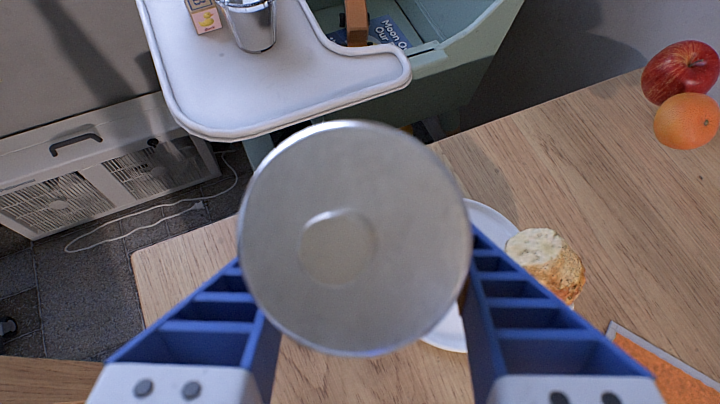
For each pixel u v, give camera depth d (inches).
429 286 3.68
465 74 28.51
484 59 27.88
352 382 15.93
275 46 24.39
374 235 3.55
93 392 3.80
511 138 21.06
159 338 4.46
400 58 23.89
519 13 33.81
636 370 3.86
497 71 39.15
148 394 3.76
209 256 17.84
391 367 16.22
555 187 19.94
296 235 3.86
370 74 23.74
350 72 23.75
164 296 17.04
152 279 17.32
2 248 47.65
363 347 3.79
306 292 3.86
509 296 5.13
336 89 23.18
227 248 18.03
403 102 28.33
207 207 50.87
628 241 18.88
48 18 33.64
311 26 24.83
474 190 19.70
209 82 23.07
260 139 40.69
